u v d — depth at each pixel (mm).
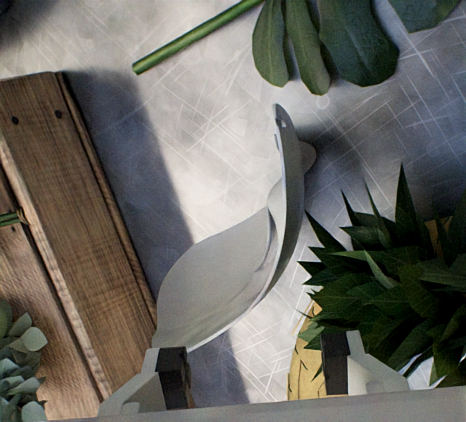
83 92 425
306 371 374
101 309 429
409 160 339
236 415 185
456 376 282
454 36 304
